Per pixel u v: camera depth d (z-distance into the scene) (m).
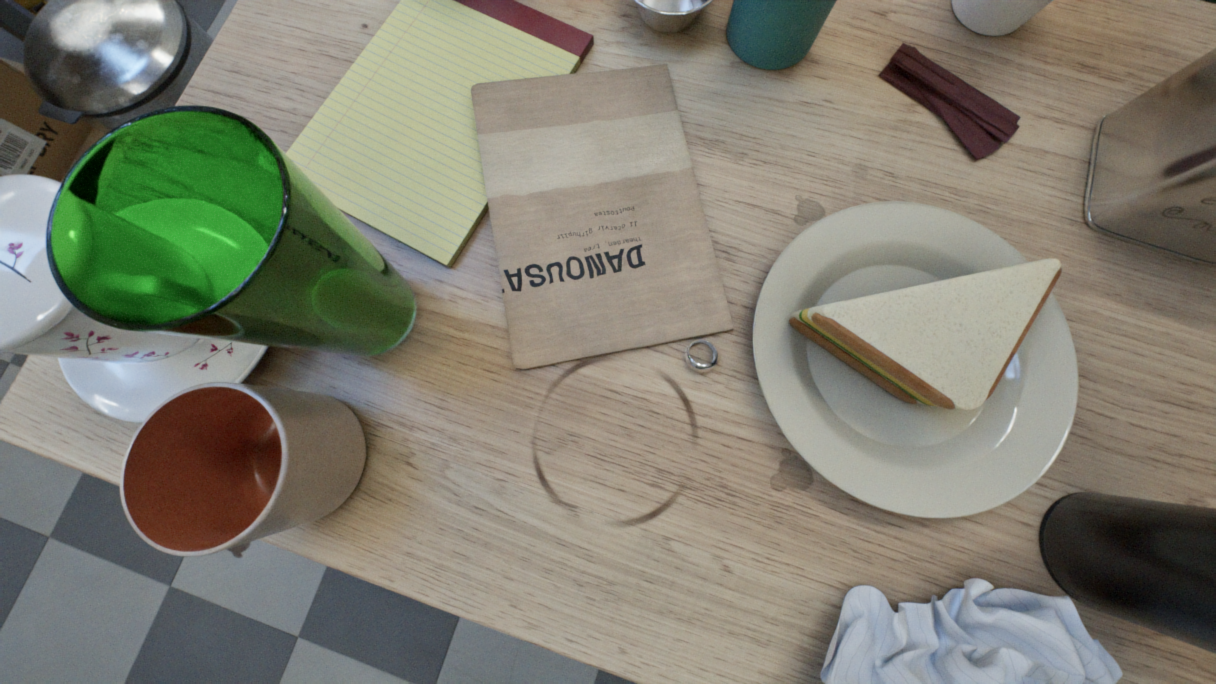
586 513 0.281
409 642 0.931
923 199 0.322
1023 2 0.316
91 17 0.729
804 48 0.331
